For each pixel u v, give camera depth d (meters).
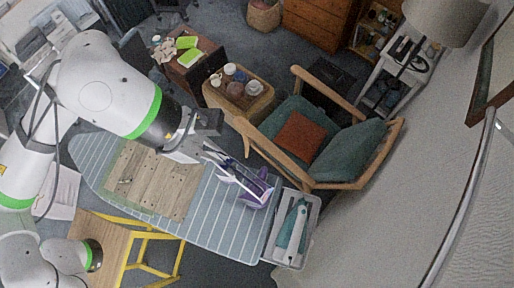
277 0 2.297
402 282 0.310
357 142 1.143
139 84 0.295
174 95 2.244
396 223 0.499
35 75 2.141
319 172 1.267
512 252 0.149
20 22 1.949
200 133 0.360
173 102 0.362
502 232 0.181
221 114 0.361
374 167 0.988
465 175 0.343
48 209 0.369
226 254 0.816
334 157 1.237
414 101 1.384
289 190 0.924
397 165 0.835
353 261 0.563
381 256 0.447
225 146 1.983
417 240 0.363
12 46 2.034
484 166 0.179
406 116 1.329
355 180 1.510
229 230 0.853
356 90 2.168
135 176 0.956
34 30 1.954
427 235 0.343
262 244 0.827
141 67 1.536
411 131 0.970
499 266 0.156
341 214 1.140
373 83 1.932
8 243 0.293
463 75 0.673
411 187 0.564
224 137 2.019
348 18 1.945
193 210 0.890
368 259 0.493
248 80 1.713
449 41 0.716
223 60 1.895
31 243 0.337
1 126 2.100
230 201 0.899
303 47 2.440
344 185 1.068
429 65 1.336
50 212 1.469
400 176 0.714
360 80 2.220
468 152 0.379
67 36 2.198
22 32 2.050
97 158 1.006
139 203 0.905
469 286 0.179
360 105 2.094
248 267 1.573
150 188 0.931
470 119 0.412
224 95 1.692
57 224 1.733
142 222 1.460
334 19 1.990
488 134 0.194
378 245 0.502
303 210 0.745
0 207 0.313
